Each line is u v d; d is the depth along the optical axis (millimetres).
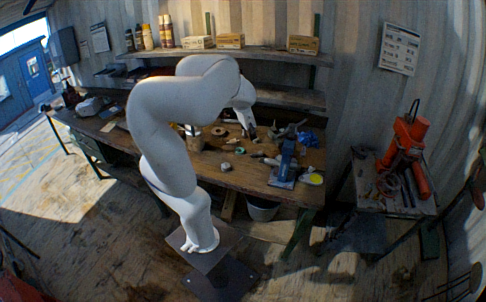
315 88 1084
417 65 691
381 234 1039
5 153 2575
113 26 1440
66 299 784
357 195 819
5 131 3584
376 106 962
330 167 1335
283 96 1013
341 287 924
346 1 742
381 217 1167
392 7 608
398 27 632
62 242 1287
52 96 5496
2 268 349
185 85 295
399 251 966
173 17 1227
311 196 764
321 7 808
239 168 952
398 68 751
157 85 314
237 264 1253
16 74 3924
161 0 1157
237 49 986
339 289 915
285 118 1255
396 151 787
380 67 812
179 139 368
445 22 409
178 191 399
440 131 729
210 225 557
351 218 845
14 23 1309
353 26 789
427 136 828
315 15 840
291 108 1263
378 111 961
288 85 1185
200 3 1096
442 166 799
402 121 722
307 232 1421
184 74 397
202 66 377
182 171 375
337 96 1067
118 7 1329
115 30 1457
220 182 901
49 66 9271
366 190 831
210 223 554
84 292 913
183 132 1200
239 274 1179
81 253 1240
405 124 697
